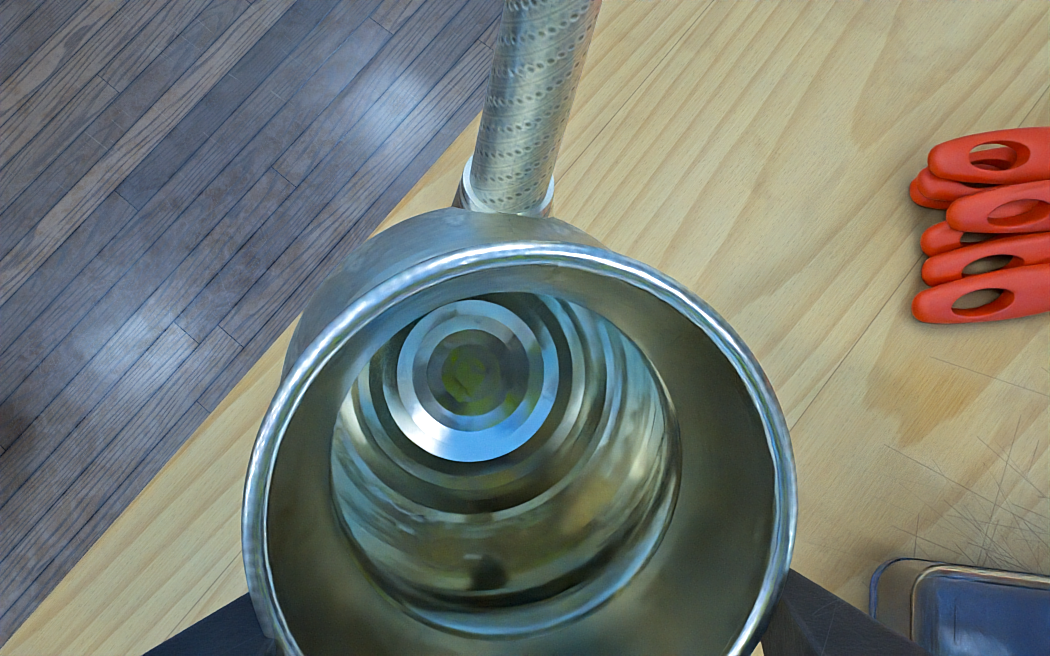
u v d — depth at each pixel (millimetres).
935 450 338
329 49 1409
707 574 121
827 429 341
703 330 105
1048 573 325
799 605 111
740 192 366
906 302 352
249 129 1381
